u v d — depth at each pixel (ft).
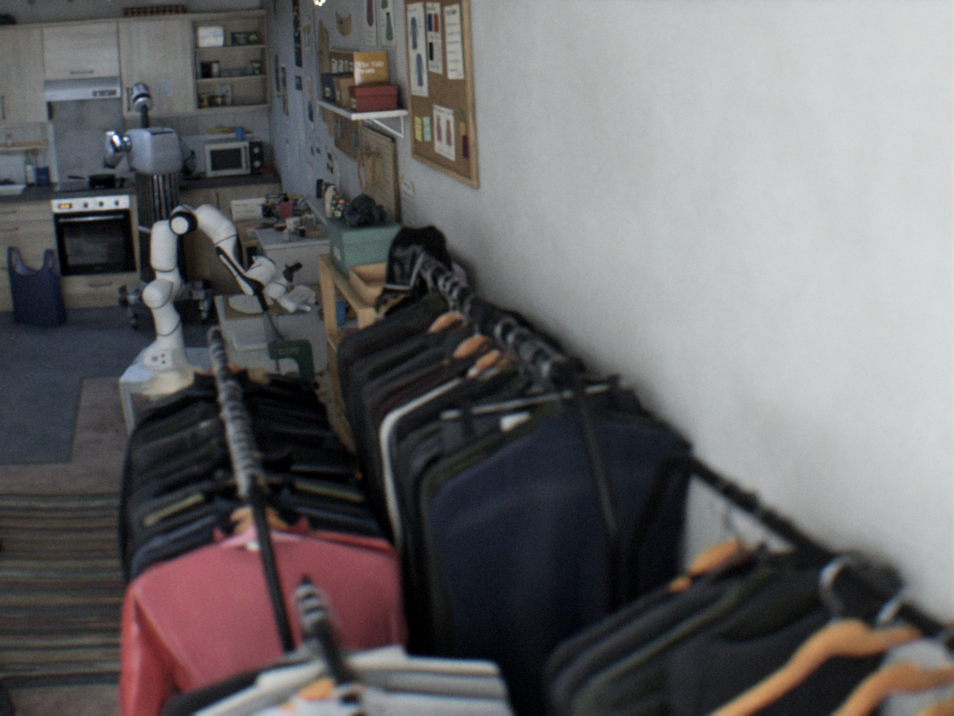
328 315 10.513
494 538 4.852
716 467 5.061
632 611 3.326
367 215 9.795
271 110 24.765
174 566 4.593
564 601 5.043
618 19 5.986
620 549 4.389
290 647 4.246
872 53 3.801
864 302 3.886
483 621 4.856
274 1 22.430
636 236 5.912
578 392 4.723
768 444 4.577
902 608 2.405
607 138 6.231
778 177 4.480
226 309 14.168
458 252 9.550
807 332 4.278
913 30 3.558
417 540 5.134
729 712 2.618
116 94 22.759
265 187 23.714
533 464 4.908
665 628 3.237
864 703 2.410
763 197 4.605
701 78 5.104
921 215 3.548
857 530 3.853
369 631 4.950
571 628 5.070
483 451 5.010
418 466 5.123
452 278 6.772
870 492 3.788
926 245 3.520
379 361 6.552
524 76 7.559
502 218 8.245
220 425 6.396
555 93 6.998
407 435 5.543
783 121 4.424
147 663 4.520
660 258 5.630
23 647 8.371
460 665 3.663
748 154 4.716
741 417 4.821
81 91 22.467
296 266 13.058
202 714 3.291
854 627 2.776
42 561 10.344
